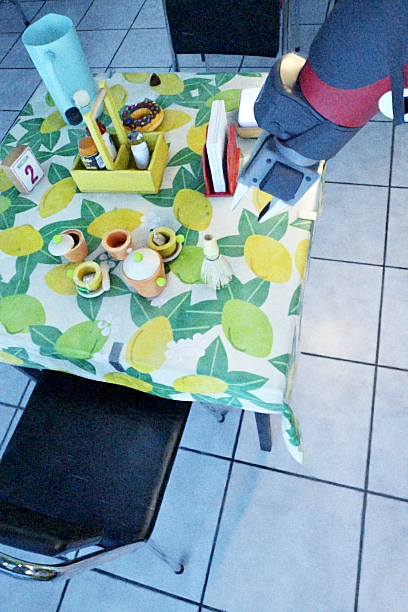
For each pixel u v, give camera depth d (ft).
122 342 2.474
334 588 3.762
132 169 3.122
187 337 2.422
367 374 4.624
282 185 1.577
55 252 2.656
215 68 7.693
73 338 2.540
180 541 4.139
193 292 2.559
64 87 3.199
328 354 4.802
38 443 3.273
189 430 4.646
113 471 3.080
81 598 4.038
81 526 2.324
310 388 4.652
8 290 2.797
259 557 3.969
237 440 4.514
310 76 1.266
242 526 4.116
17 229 3.053
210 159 2.642
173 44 4.441
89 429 3.260
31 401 3.469
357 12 1.067
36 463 3.198
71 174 2.968
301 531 4.015
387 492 4.054
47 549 1.898
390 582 3.717
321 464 4.268
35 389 3.518
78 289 2.656
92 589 4.060
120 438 3.188
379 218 5.566
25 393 5.176
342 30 1.111
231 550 4.033
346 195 5.832
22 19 9.537
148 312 2.542
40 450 3.242
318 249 5.487
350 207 5.724
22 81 8.535
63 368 2.906
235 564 3.972
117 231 2.720
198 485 4.361
